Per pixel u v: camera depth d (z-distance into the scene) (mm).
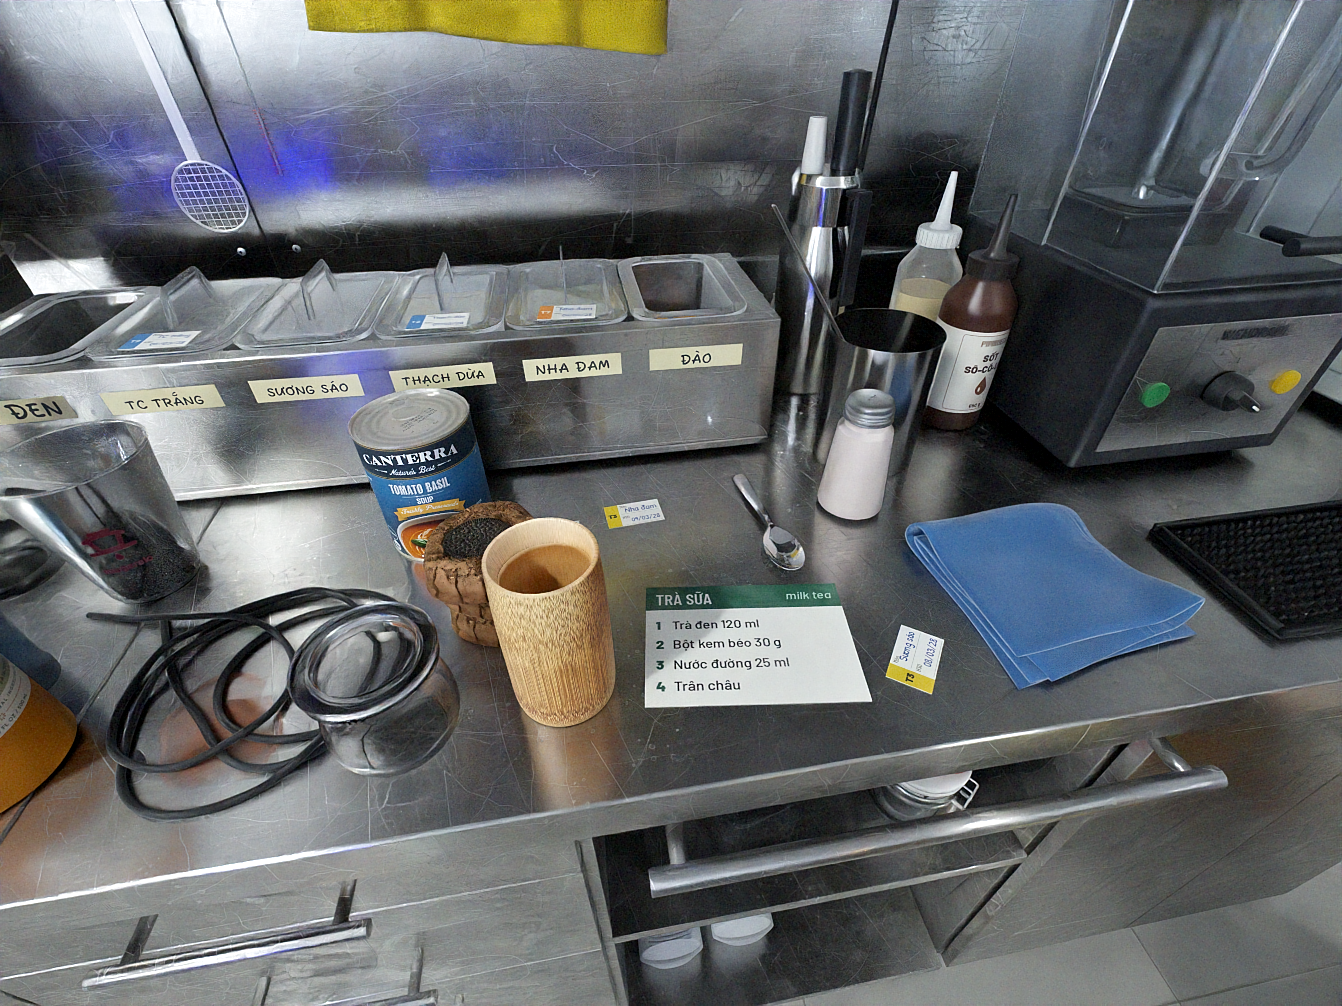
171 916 424
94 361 479
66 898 310
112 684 408
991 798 750
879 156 746
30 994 464
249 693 402
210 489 551
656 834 720
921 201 789
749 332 540
